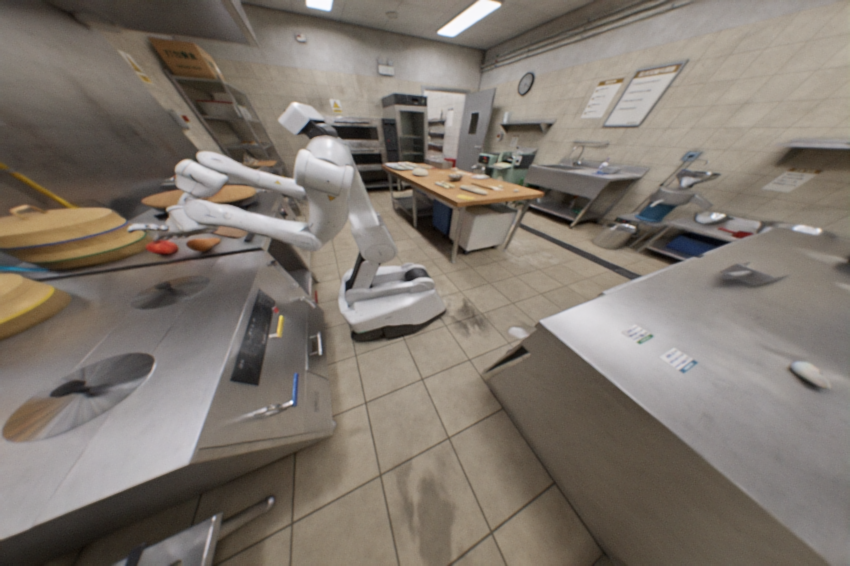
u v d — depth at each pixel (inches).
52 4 45.17
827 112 55.09
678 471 12.09
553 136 119.81
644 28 77.01
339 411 35.41
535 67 115.24
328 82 123.05
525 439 32.71
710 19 64.97
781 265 27.33
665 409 12.48
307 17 102.73
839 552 8.25
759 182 67.41
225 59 103.28
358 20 105.86
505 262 77.93
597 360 15.12
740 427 11.78
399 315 41.40
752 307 20.31
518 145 142.62
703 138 74.04
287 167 148.56
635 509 16.12
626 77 85.57
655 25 74.58
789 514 9.07
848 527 8.80
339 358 43.64
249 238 32.53
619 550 19.80
